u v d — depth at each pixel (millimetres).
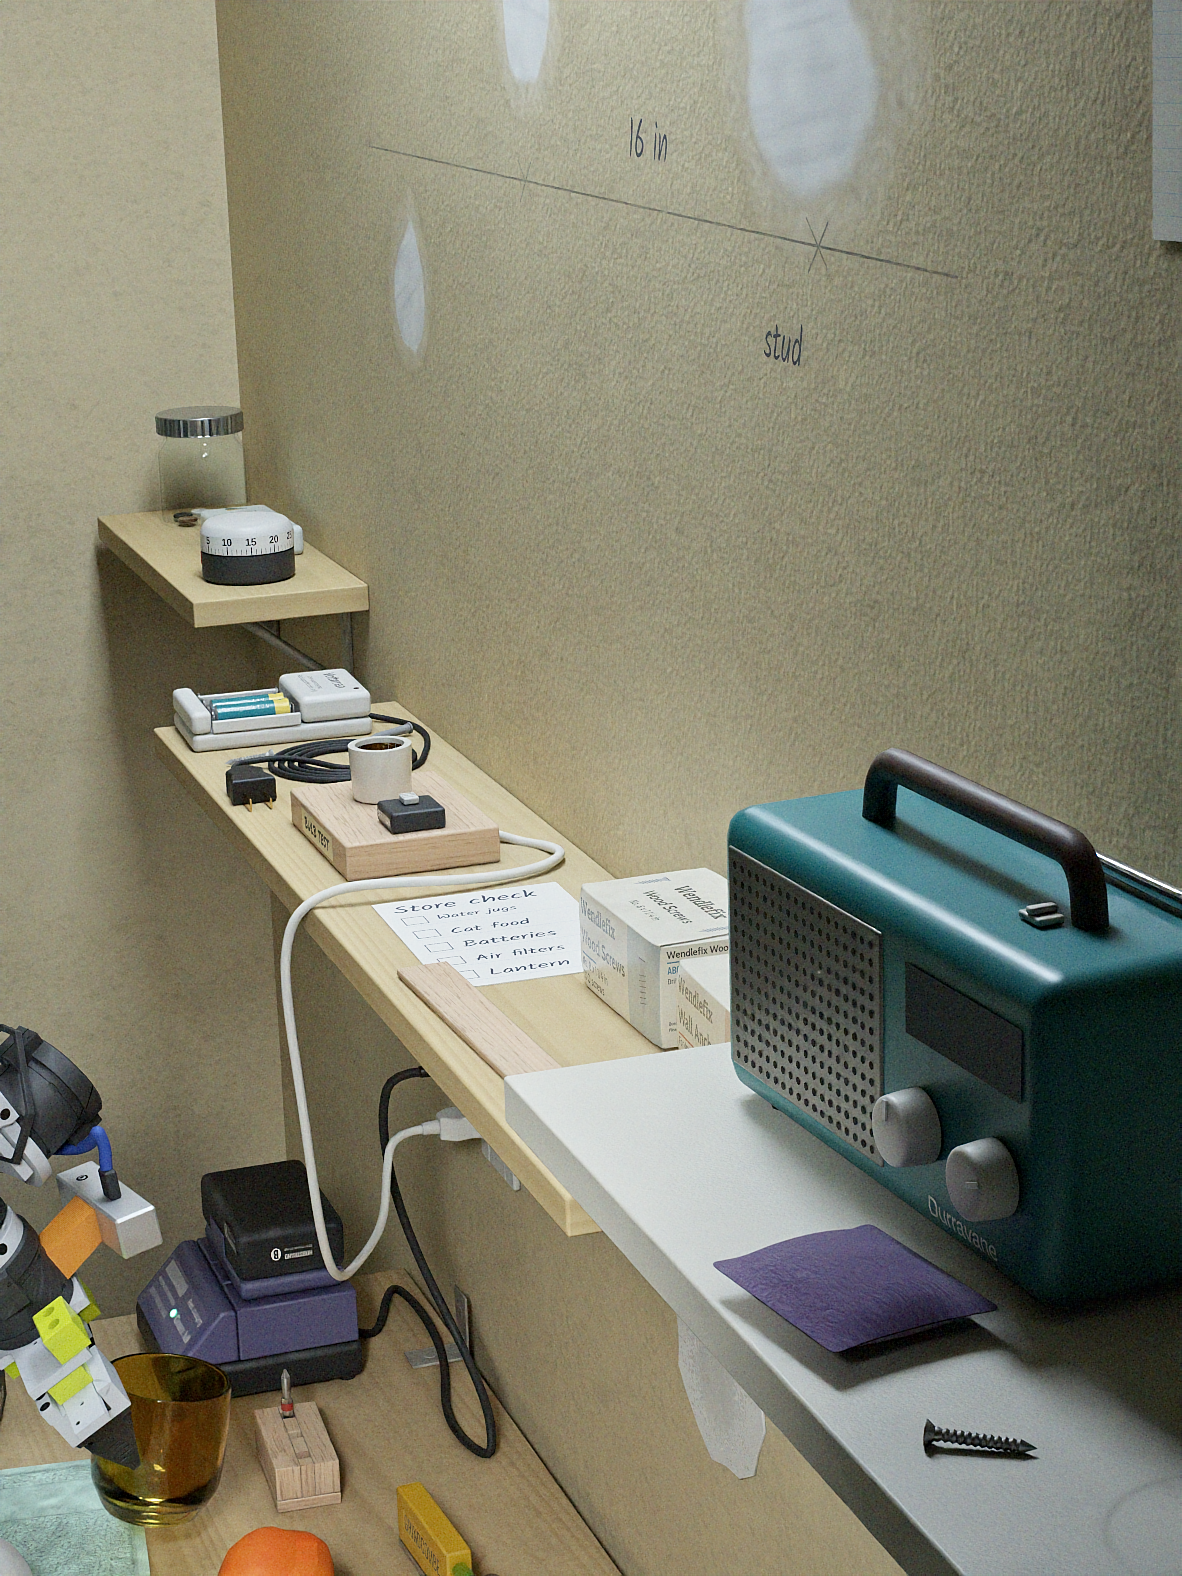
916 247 1246
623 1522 1838
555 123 1654
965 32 1182
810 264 1350
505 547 1832
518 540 1806
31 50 2355
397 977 1553
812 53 1320
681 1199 1046
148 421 2455
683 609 1554
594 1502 1891
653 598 1595
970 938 959
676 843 1606
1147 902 982
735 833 1101
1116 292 1094
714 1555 1684
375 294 2044
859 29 1272
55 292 2406
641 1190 1054
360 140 2034
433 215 1893
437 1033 1472
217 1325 2028
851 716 1366
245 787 1867
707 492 1503
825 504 1366
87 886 2534
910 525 1283
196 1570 1837
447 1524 1800
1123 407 1099
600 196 1599
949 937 967
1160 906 978
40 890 2522
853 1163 1051
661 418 1552
